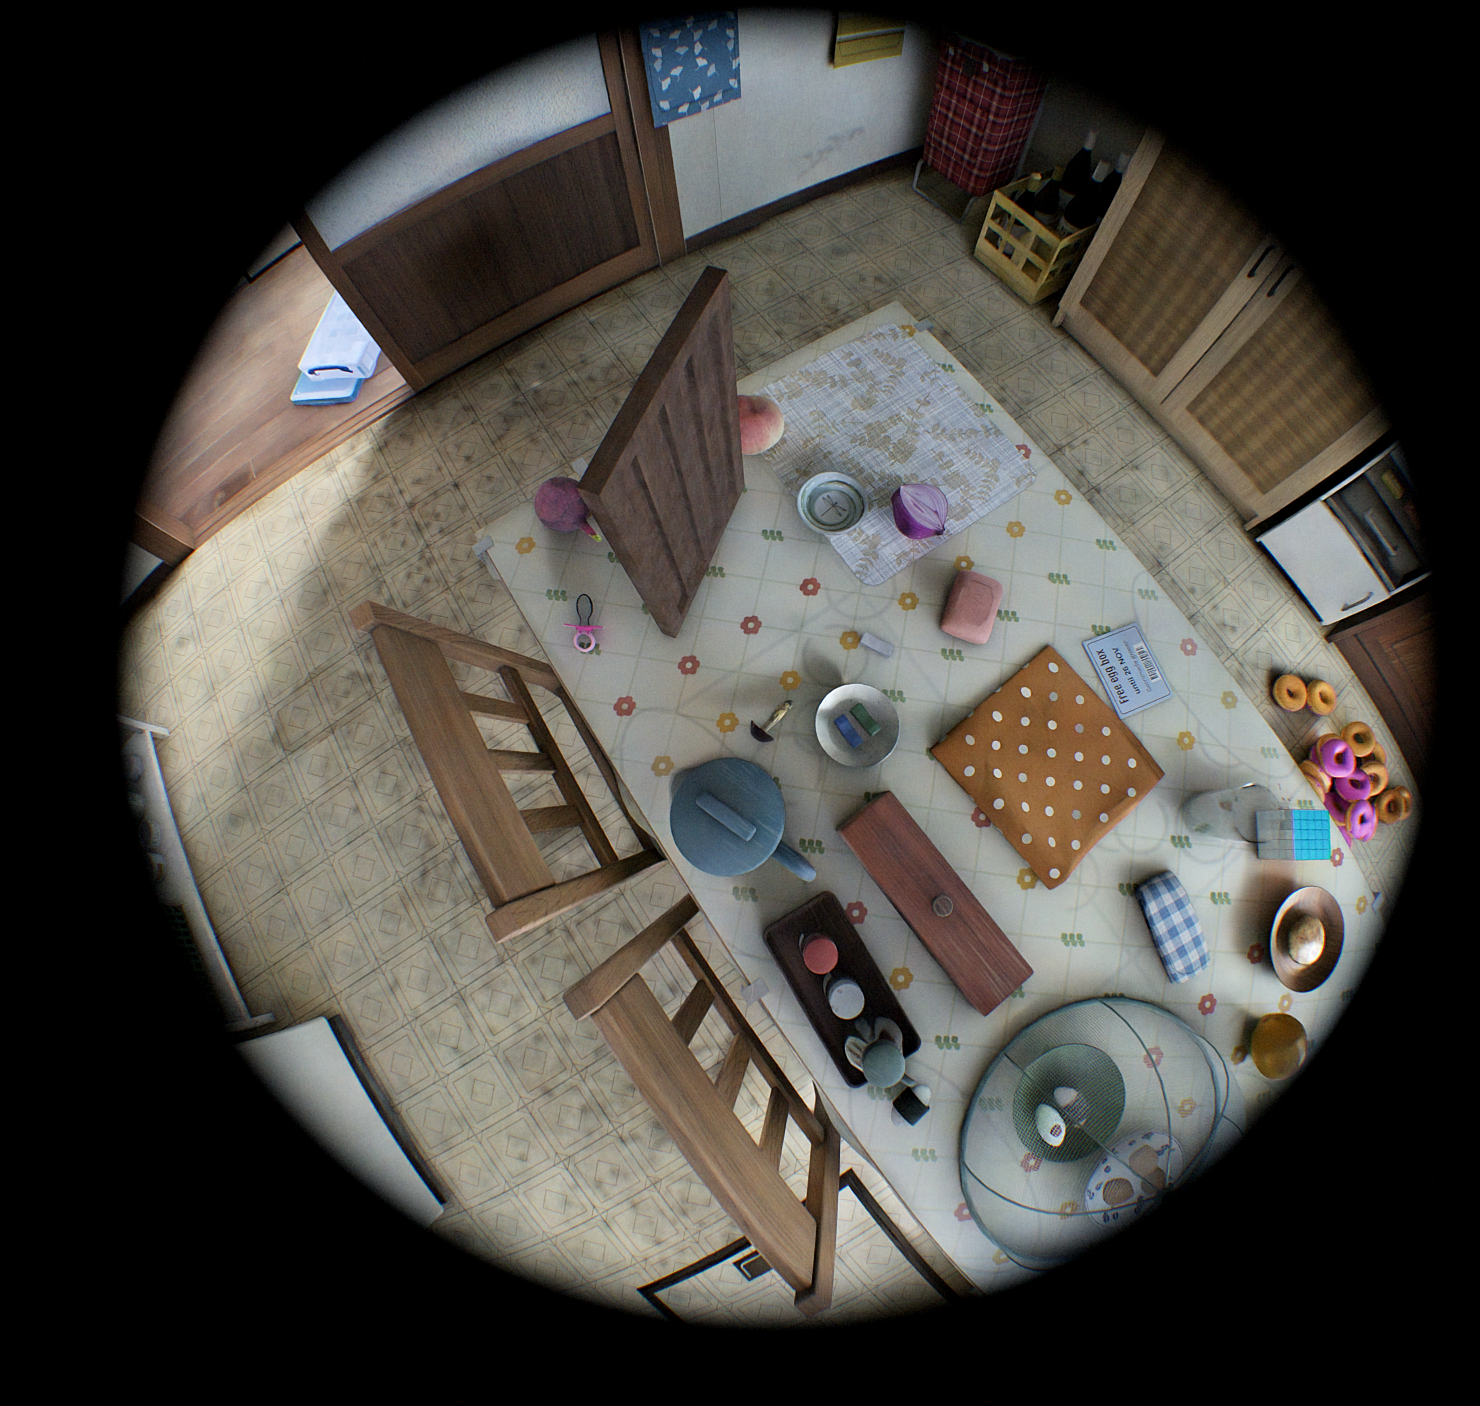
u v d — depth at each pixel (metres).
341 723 1.404
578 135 1.297
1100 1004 0.627
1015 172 1.782
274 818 1.338
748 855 0.433
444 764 0.569
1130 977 0.634
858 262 1.809
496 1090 1.191
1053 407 1.666
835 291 1.772
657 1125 1.181
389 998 1.237
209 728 1.394
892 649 0.724
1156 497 1.592
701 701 0.716
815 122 1.613
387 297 1.375
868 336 0.862
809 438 0.812
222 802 1.343
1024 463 0.806
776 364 0.848
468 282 1.487
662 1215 1.126
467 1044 1.216
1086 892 0.660
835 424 0.819
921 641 0.738
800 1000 0.610
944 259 1.820
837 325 1.734
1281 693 1.408
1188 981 0.631
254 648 1.454
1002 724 0.705
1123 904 0.656
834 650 0.734
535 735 0.825
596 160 1.395
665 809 0.682
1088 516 0.788
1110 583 0.762
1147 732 0.710
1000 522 0.783
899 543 0.771
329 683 1.431
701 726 0.708
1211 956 0.638
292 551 1.529
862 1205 1.136
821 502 0.777
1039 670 0.723
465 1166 1.140
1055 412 1.661
